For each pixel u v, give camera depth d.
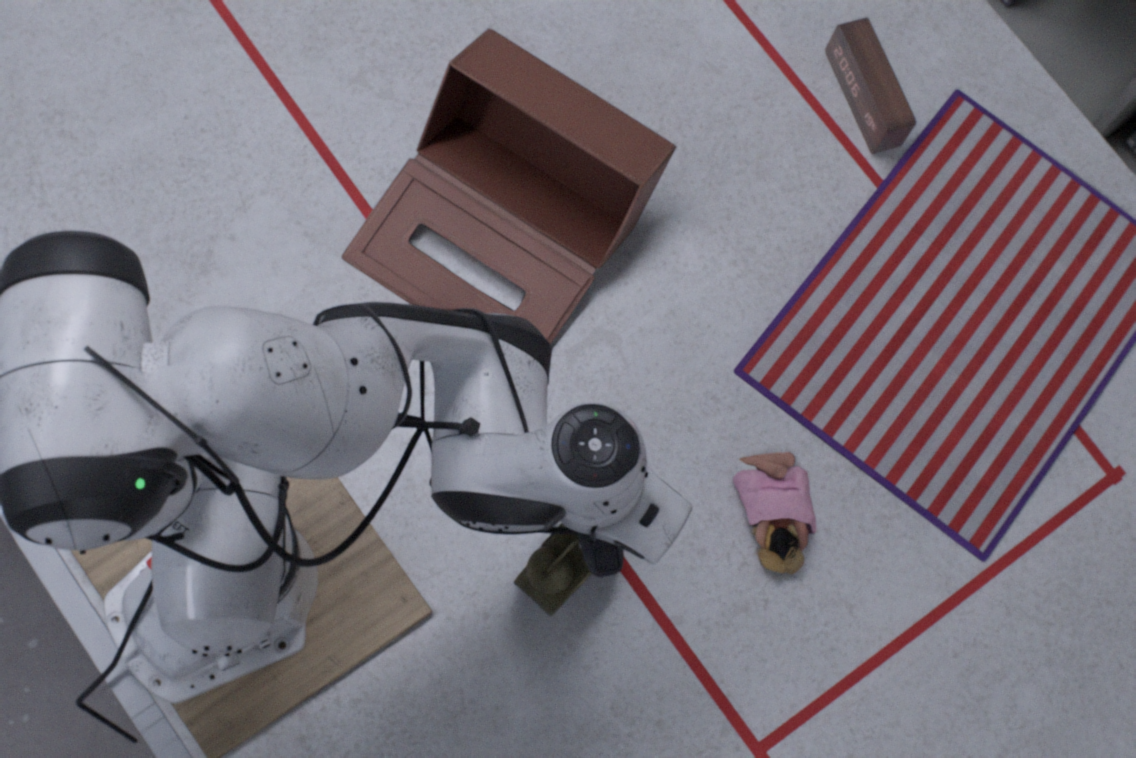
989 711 1.786
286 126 1.919
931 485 1.857
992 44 2.053
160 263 1.851
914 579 1.825
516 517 1.355
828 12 2.042
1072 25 2.438
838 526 1.835
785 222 1.945
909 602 1.816
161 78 1.923
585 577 1.674
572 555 1.678
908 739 1.768
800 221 1.948
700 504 1.827
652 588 1.792
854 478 1.855
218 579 1.350
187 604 1.349
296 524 1.761
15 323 1.078
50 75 1.910
